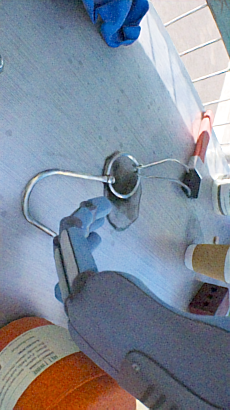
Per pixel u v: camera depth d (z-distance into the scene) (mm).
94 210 139
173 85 357
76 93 219
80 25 221
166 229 339
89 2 196
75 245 106
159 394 65
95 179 229
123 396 113
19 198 179
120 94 265
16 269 176
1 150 168
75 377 109
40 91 191
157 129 322
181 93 376
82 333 90
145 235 300
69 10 210
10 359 123
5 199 171
